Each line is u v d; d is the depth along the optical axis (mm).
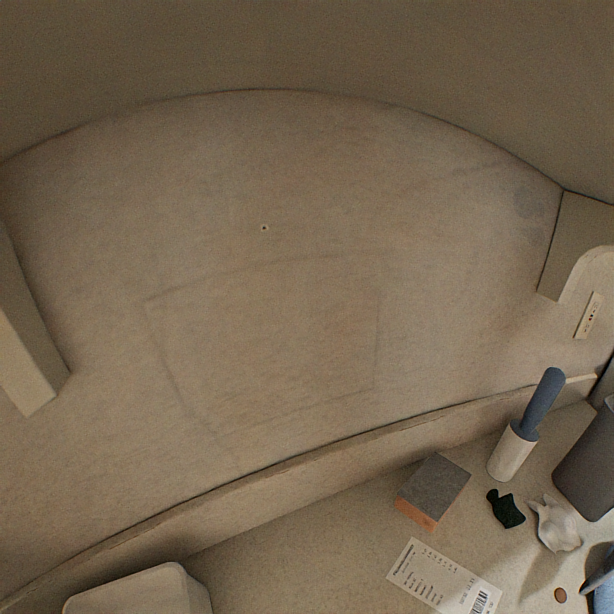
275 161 82
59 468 173
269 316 186
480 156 93
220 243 122
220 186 85
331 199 121
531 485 427
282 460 329
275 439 298
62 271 70
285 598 327
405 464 435
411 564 352
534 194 128
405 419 376
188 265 124
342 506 399
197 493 300
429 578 342
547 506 390
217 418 239
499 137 61
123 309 122
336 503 402
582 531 378
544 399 292
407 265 190
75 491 200
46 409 131
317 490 380
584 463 351
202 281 139
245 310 173
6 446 119
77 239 60
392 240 165
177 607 311
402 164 103
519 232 176
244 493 313
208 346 182
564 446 488
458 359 320
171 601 315
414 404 358
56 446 158
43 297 72
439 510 351
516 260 210
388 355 272
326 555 359
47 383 98
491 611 316
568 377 500
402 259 184
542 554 357
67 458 173
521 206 144
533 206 143
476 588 333
